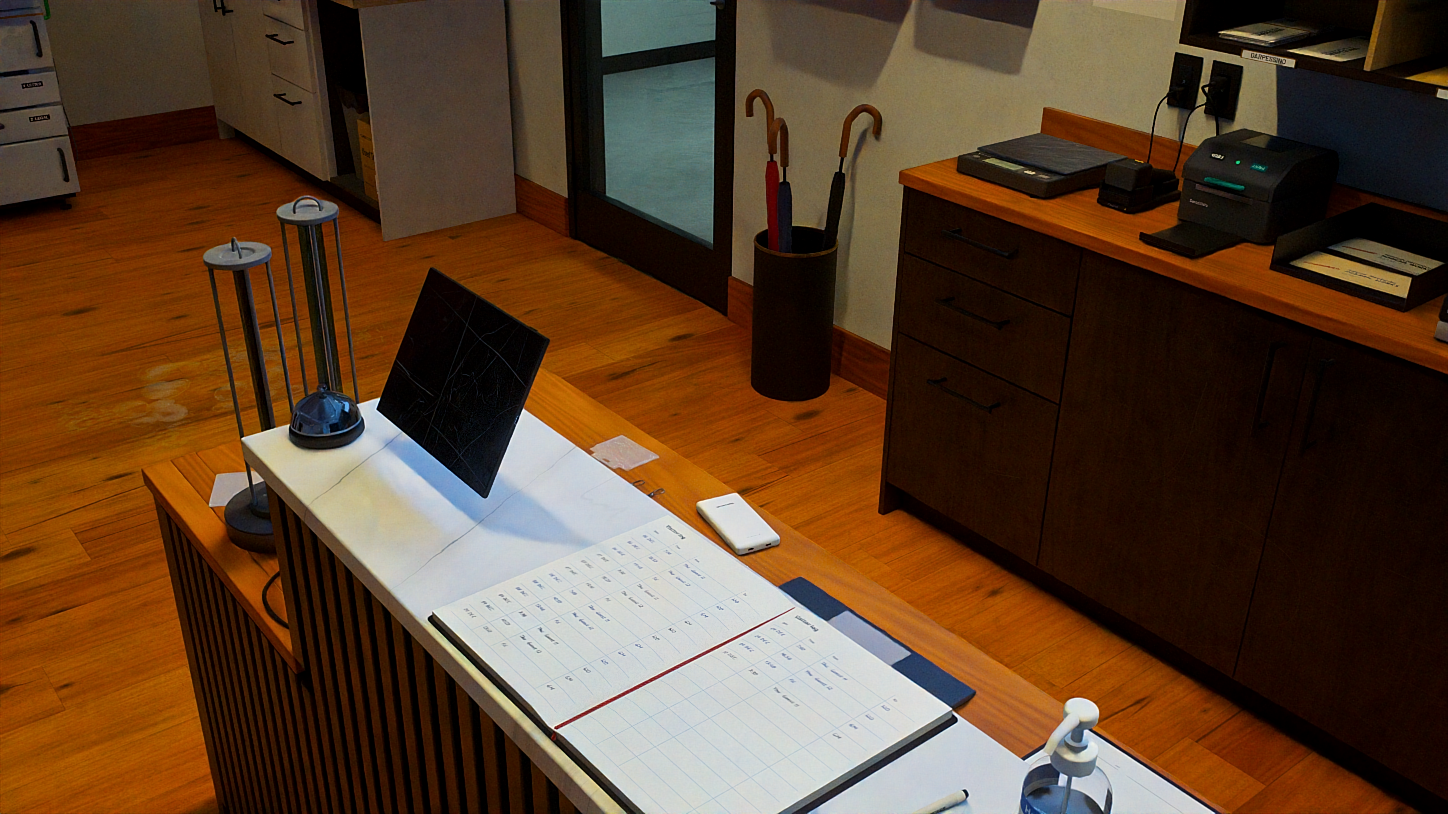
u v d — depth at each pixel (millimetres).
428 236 5214
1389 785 2550
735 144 4255
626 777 1044
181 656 2876
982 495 3109
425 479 1470
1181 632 2756
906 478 3304
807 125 3961
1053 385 2846
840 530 3353
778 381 3962
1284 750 2650
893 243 3810
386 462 1503
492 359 1402
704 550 1331
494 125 5267
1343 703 2499
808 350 3916
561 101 5007
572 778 1060
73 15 5822
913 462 3268
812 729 1096
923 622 1768
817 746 1078
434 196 5218
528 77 5148
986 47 3353
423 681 1329
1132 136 3065
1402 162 2620
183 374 4102
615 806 1032
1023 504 3012
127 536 3293
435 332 1485
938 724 1116
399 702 1427
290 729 1814
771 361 3944
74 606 3033
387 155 5033
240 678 1988
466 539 1364
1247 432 2502
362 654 1487
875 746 1079
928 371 3138
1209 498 2610
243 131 6089
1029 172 2860
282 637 1725
